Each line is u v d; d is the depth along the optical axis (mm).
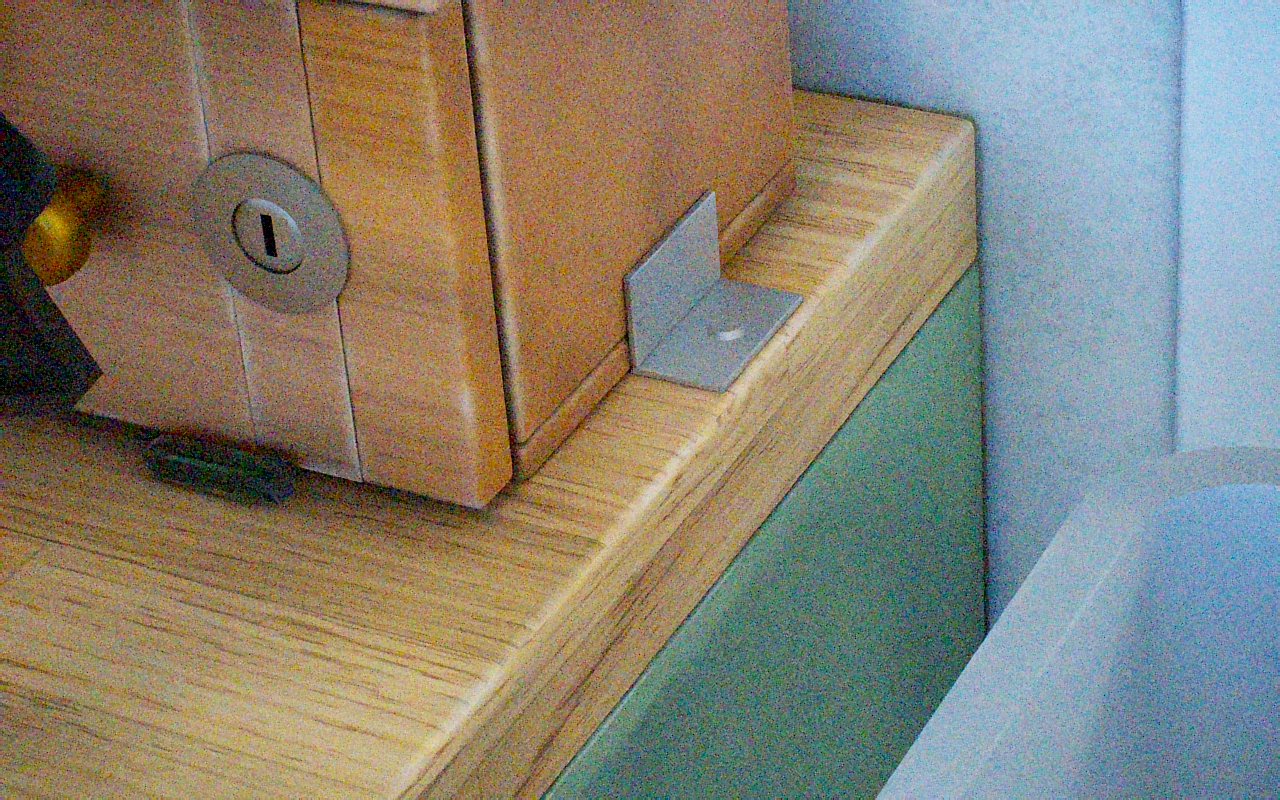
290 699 613
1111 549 600
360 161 620
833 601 763
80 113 649
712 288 723
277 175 630
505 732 623
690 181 707
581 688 649
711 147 713
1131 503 612
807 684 759
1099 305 800
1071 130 778
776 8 729
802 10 797
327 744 601
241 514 666
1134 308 796
